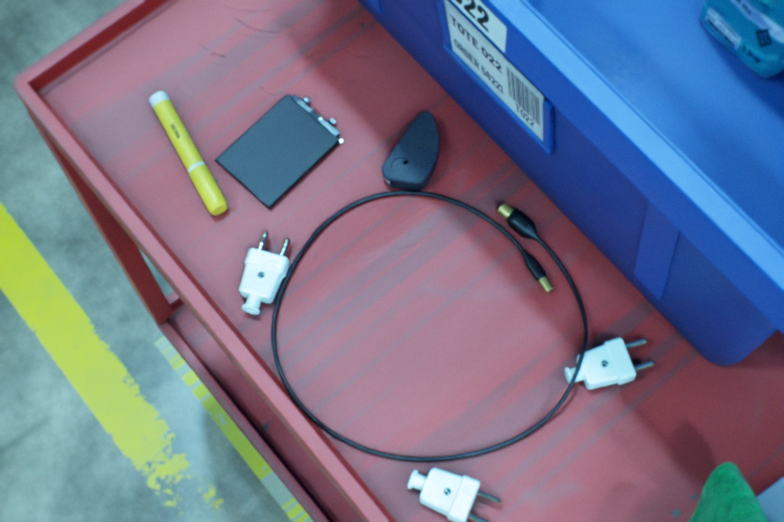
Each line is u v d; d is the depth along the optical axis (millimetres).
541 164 1068
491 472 1041
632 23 1179
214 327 1071
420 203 1128
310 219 1126
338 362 1079
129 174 1149
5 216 2046
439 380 1070
